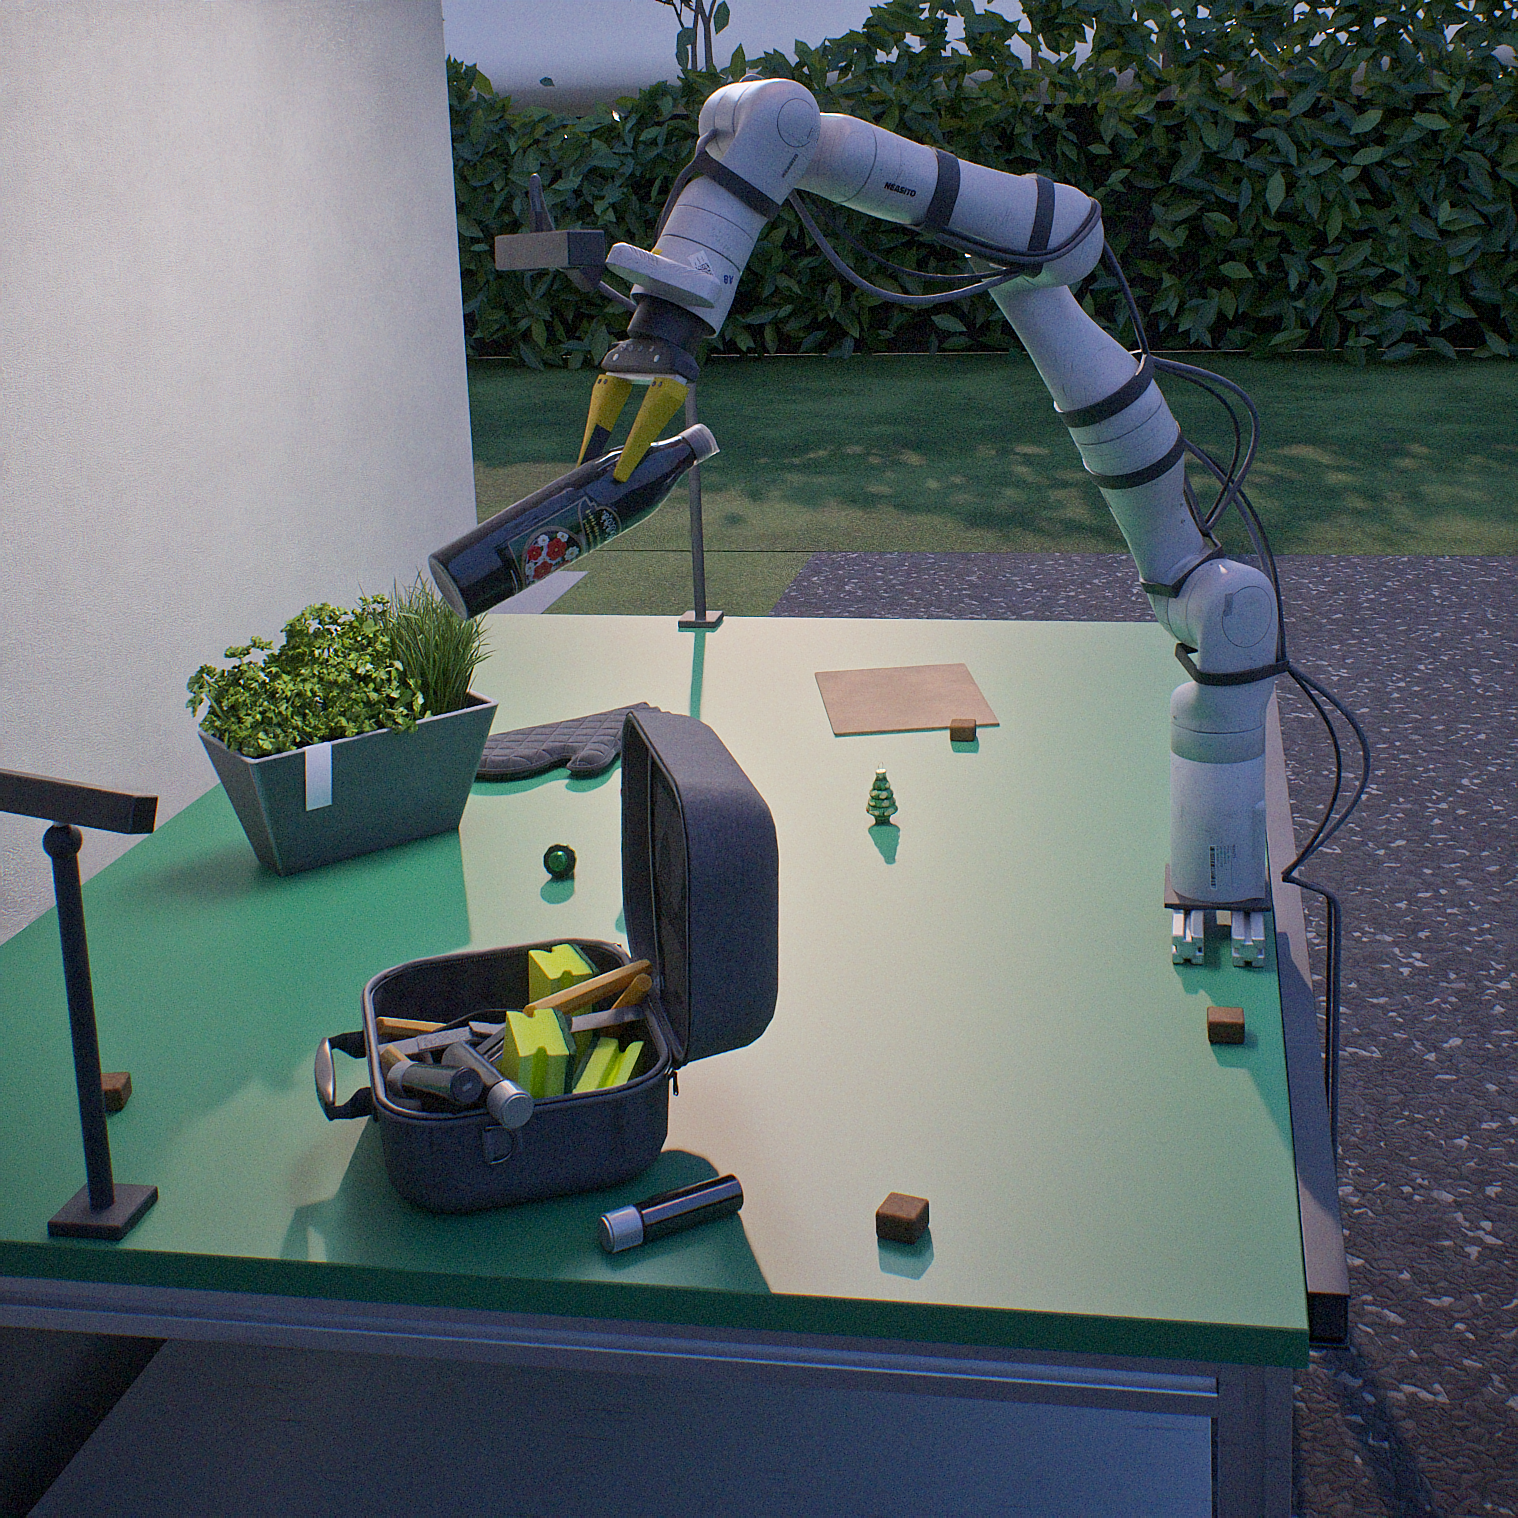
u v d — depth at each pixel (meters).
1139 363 1.918
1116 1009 1.884
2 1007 1.960
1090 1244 1.513
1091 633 3.115
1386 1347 2.629
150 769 2.515
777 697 2.848
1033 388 10.350
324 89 3.021
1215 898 2.023
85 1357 2.367
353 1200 1.603
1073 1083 1.751
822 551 7.026
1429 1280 2.769
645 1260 1.510
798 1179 1.614
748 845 1.573
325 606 2.289
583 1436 2.137
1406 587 6.321
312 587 2.981
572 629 3.229
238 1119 1.734
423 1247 1.536
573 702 2.854
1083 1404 1.453
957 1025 1.863
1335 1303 1.456
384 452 3.249
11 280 2.216
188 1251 1.541
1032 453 8.648
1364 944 3.813
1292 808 4.508
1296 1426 2.483
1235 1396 1.433
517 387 10.920
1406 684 5.359
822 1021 1.879
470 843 2.342
